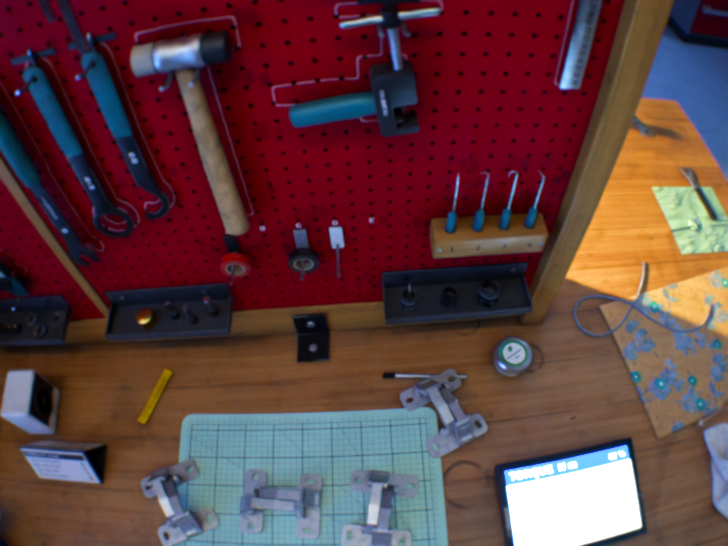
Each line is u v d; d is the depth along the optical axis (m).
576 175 0.659
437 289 0.869
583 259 1.060
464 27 0.485
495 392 0.905
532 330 0.972
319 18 0.468
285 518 0.787
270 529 0.776
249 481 0.817
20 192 0.607
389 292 0.868
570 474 0.789
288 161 0.626
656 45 0.468
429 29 0.486
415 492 0.804
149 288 0.829
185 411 0.895
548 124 0.598
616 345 0.946
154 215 0.662
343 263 0.811
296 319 0.926
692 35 3.163
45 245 0.712
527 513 0.763
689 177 1.192
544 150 0.635
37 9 0.406
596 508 0.759
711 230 1.099
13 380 0.808
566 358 0.936
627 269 1.043
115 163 0.597
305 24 0.472
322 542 0.765
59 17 0.423
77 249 0.690
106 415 0.887
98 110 0.529
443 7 0.465
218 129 0.574
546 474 0.791
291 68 0.515
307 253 0.744
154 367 0.944
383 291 0.853
